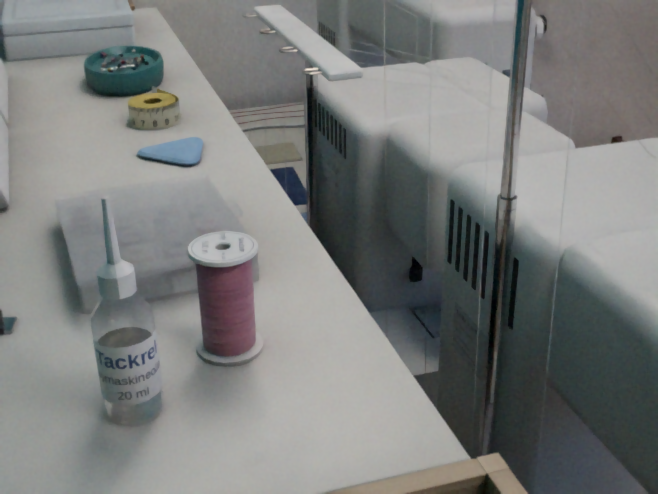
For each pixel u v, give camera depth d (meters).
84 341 0.460
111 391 0.391
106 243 0.369
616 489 0.581
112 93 0.821
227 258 0.416
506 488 0.320
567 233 0.489
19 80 0.874
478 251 0.548
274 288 0.506
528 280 0.496
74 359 0.446
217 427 0.397
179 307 0.489
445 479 0.325
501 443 0.558
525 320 0.507
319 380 0.427
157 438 0.391
